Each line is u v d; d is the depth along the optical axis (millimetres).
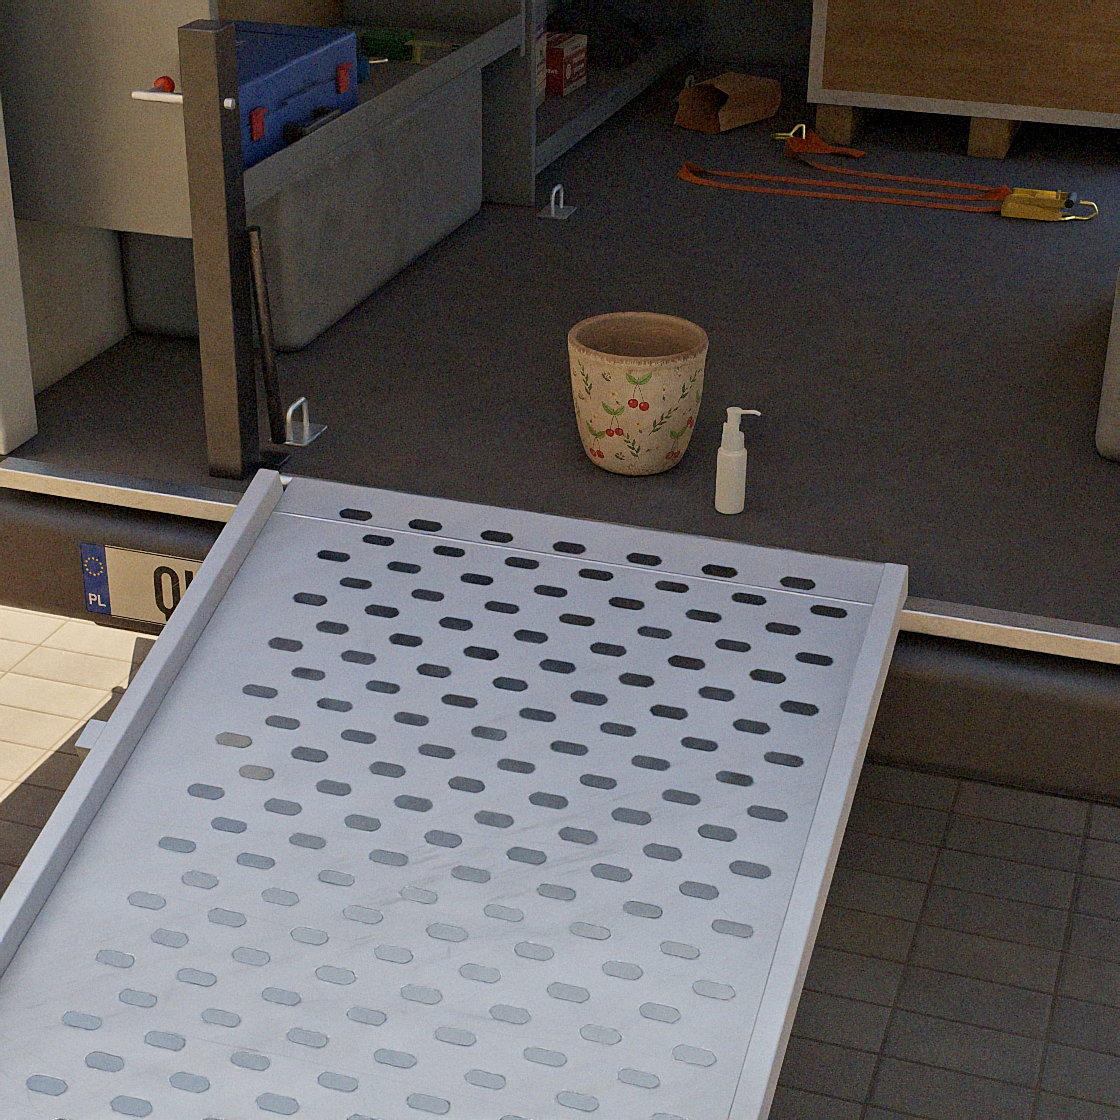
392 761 2492
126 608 2944
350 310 3539
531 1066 2175
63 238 3226
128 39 2800
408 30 3819
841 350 3421
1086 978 2807
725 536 2772
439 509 2802
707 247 3918
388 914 2332
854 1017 2727
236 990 2279
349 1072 2191
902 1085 2608
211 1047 2230
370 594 2699
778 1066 2149
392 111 3389
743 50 5299
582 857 2362
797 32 5236
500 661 2592
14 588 2996
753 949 2251
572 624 2625
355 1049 2211
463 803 2435
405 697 2564
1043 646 2544
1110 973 2818
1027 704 2551
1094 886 3001
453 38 3924
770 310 3598
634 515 2830
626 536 2729
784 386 3271
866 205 4179
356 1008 2247
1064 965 2833
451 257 3848
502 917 2313
